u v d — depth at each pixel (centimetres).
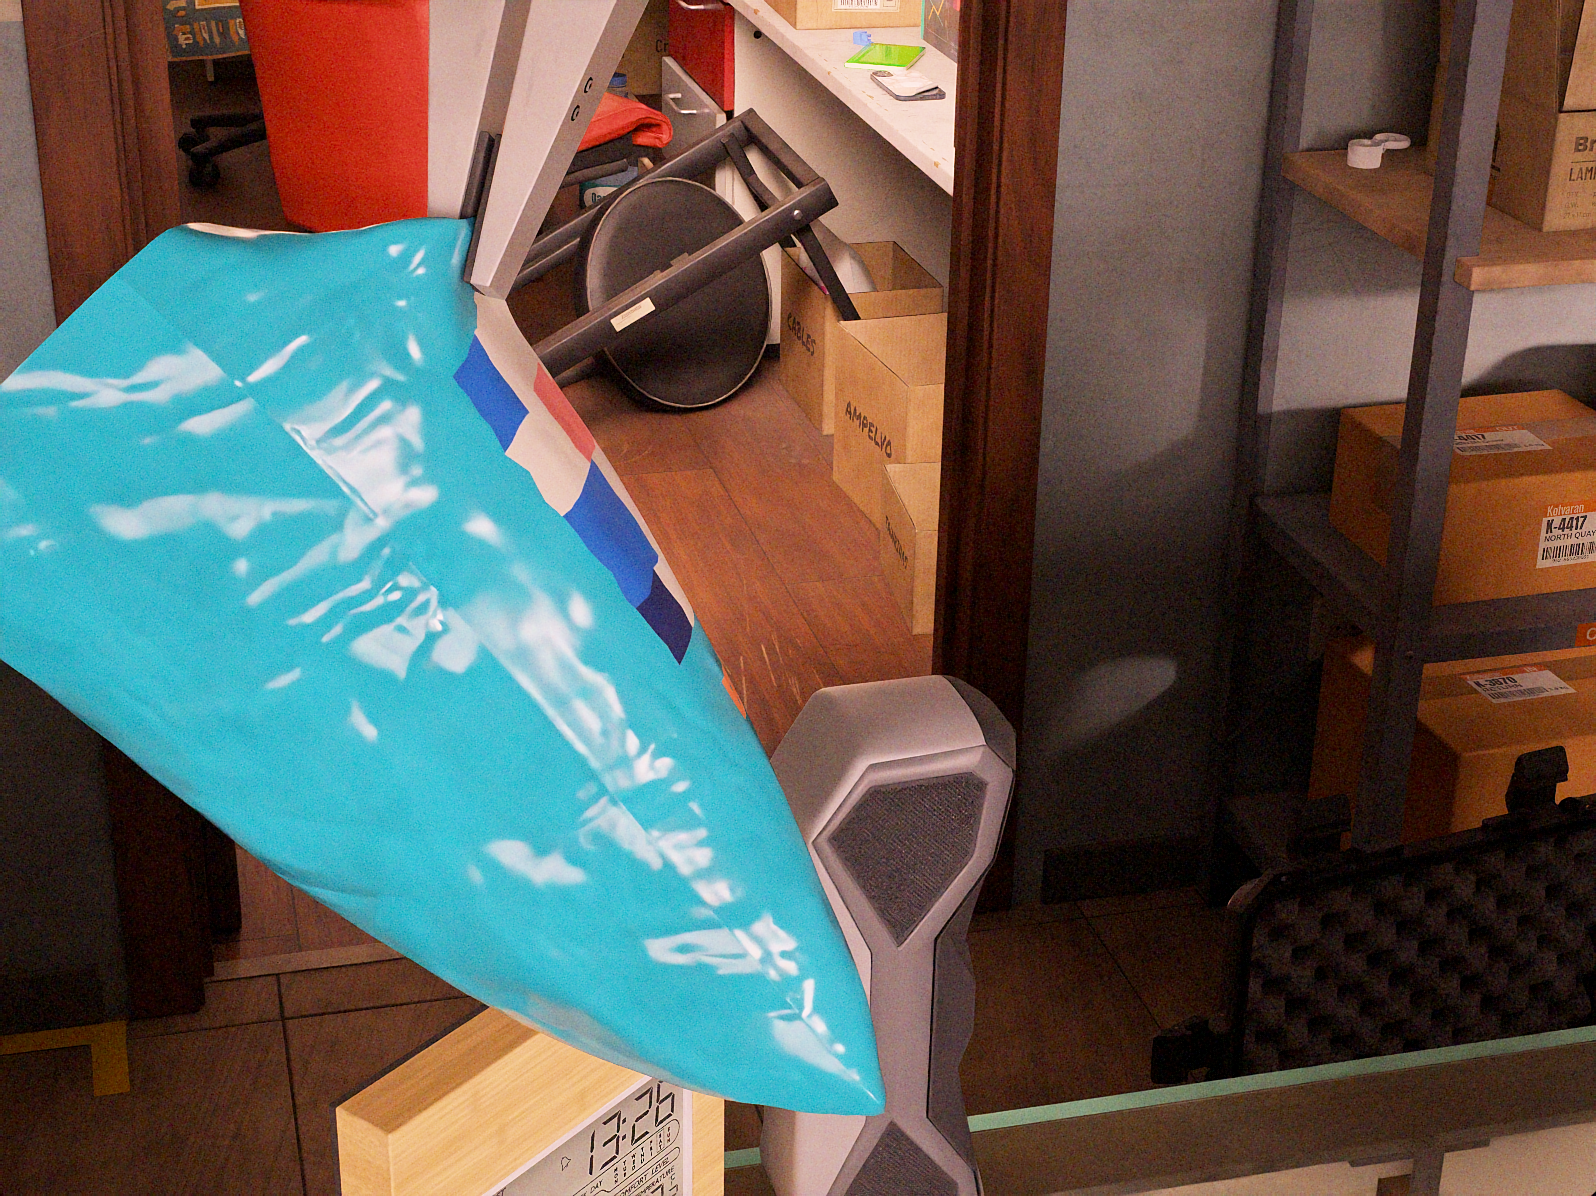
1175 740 285.9
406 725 53.6
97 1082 254.3
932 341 403.9
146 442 49.8
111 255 231.3
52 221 228.7
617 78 516.0
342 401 50.8
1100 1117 96.0
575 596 53.7
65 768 252.3
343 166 418.8
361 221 422.2
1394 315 270.5
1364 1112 96.6
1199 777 288.9
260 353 50.0
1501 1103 97.3
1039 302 257.5
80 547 50.2
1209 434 270.7
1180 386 267.3
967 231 259.2
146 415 49.6
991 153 251.3
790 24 380.7
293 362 50.2
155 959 262.2
